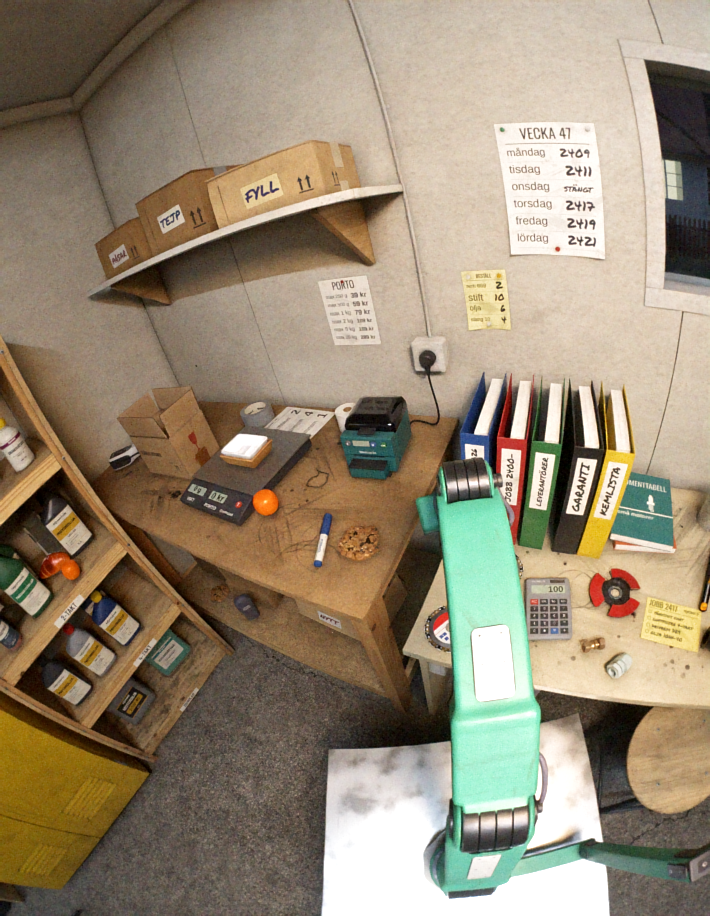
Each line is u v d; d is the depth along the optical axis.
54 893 0.468
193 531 0.919
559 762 0.543
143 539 1.435
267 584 0.741
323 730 1.192
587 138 0.459
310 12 0.459
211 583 1.587
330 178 0.612
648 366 0.688
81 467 1.250
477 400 0.841
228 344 1.309
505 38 0.381
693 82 0.272
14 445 0.774
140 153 0.901
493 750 0.225
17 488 0.747
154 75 0.676
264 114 0.701
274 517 0.897
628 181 0.474
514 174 0.589
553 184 0.562
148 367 1.465
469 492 0.362
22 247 0.876
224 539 0.872
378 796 0.594
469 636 0.283
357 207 0.767
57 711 0.802
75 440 1.217
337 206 0.700
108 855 0.720
